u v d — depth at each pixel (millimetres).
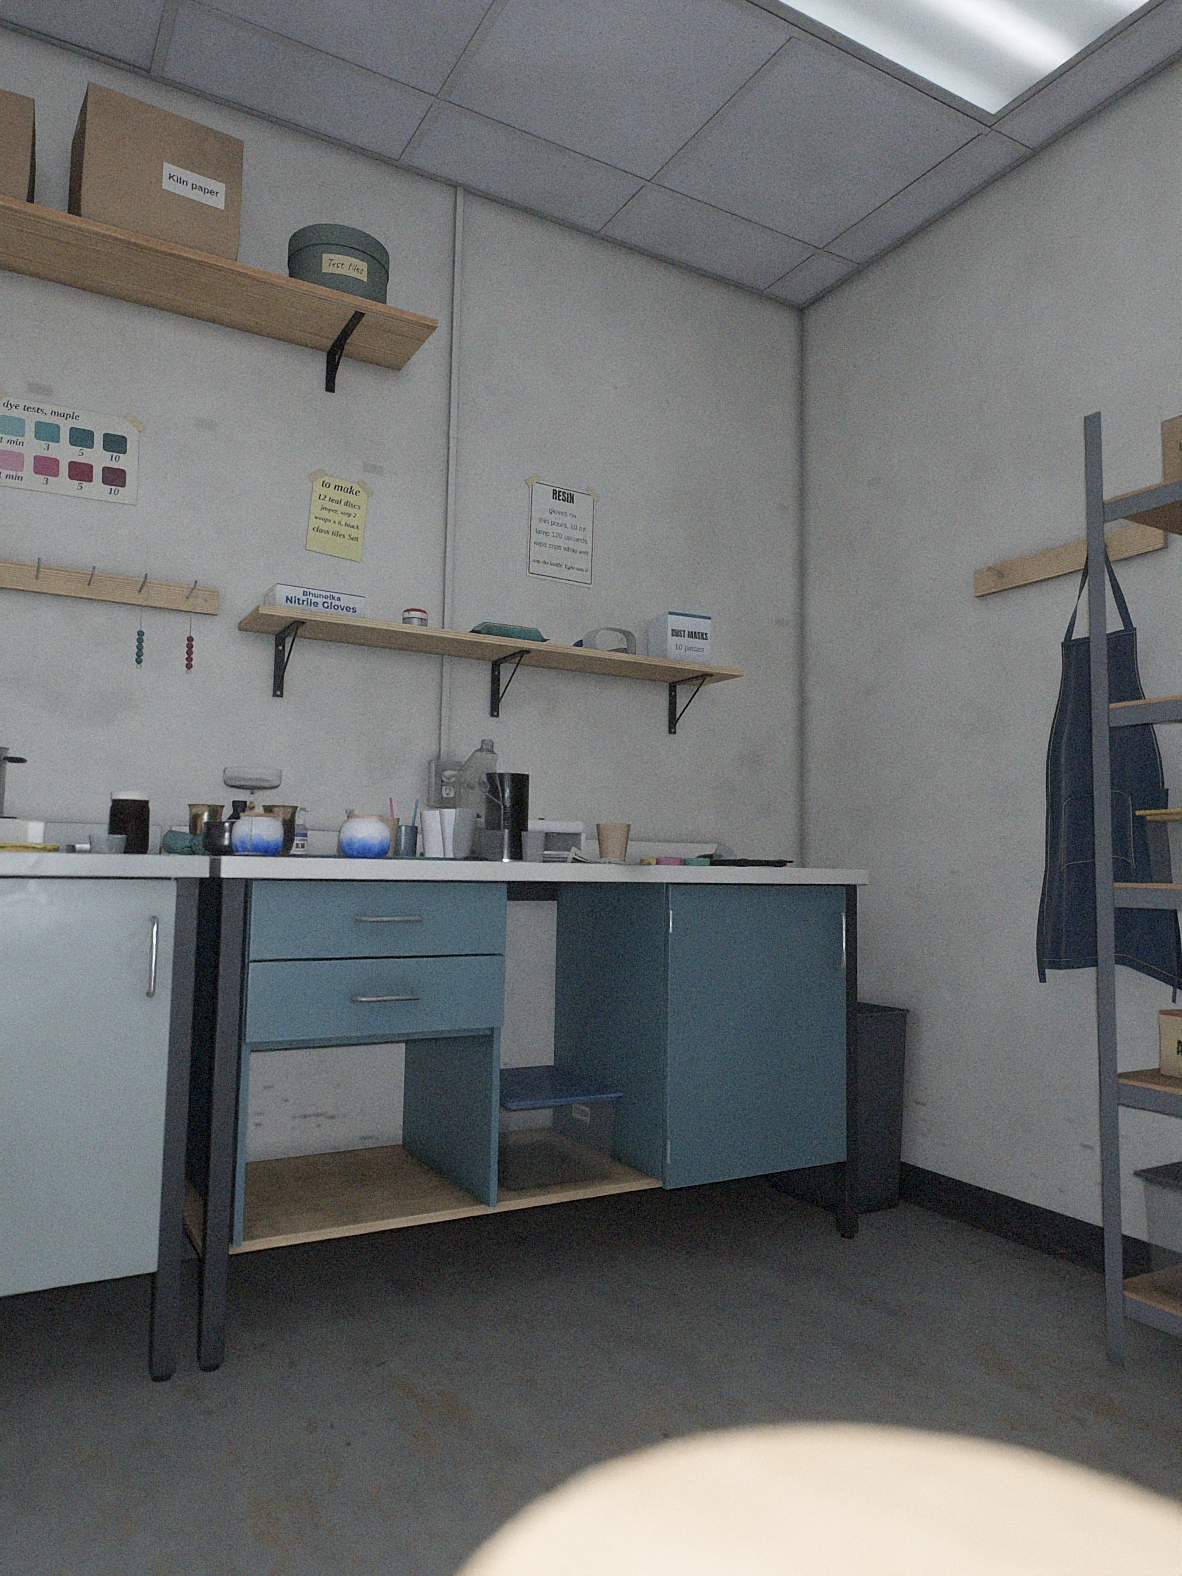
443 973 2124
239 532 2564
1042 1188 2550
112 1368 1872
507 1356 1944
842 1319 2131
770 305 3453
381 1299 2190
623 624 3091
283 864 1952
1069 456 2602
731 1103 2449
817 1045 2587
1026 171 2762
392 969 2073
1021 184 2774
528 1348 1978
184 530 2502
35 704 2322
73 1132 1782
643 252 3204
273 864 1943
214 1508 1472
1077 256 2615
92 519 2404
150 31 2390
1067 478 2603
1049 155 2703
